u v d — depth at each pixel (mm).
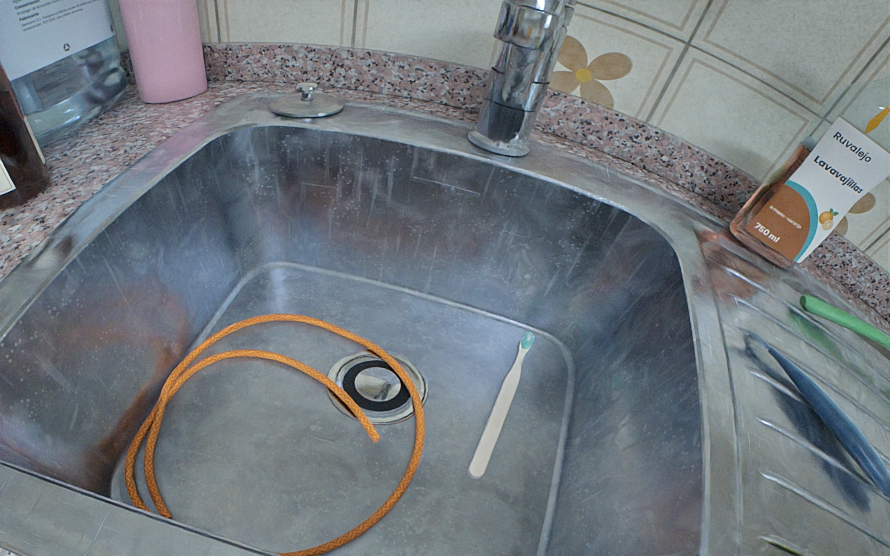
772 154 238
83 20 199
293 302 432
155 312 333
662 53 202
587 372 391
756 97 195
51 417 271
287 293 436
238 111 301
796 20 115
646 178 310
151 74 279
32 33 175
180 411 385
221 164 311
